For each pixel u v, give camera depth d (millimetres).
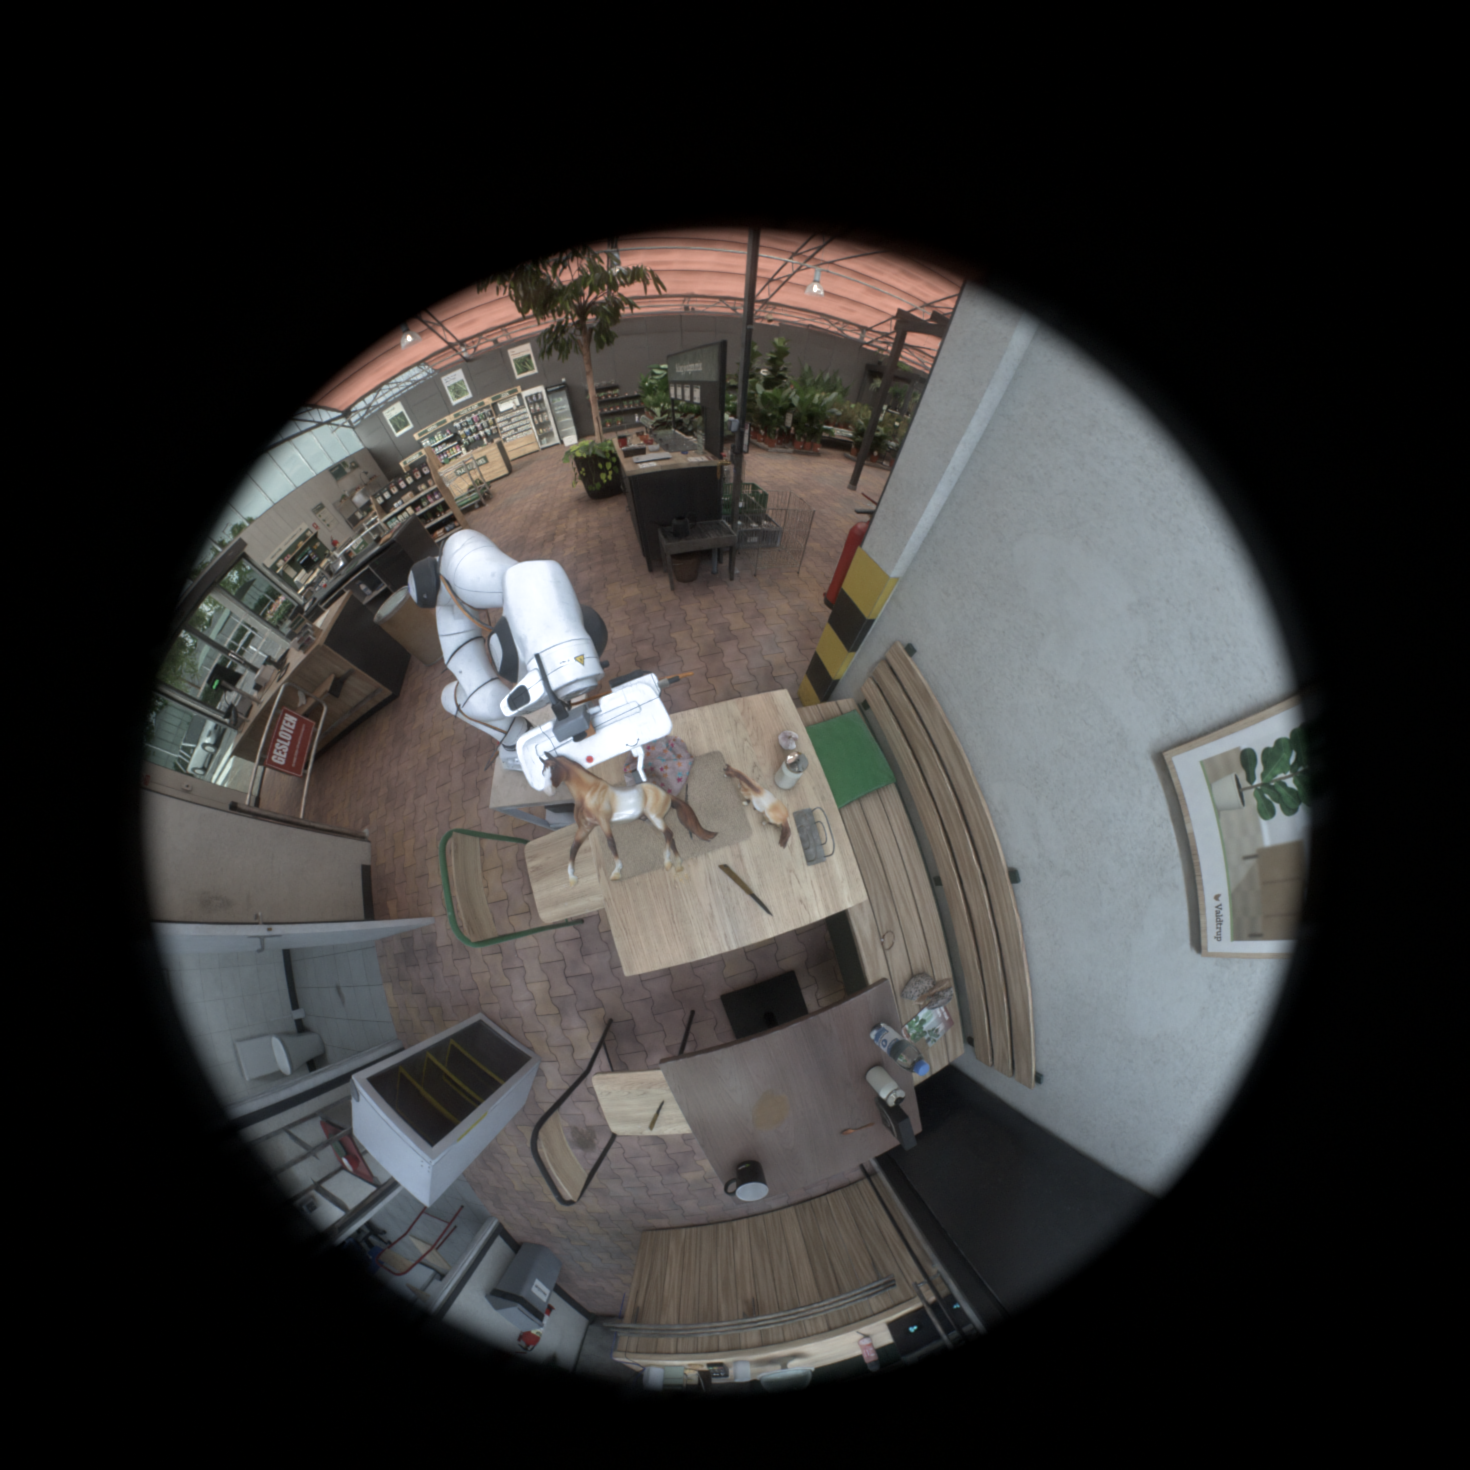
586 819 314
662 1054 1191
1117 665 244
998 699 568
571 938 1320
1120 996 272
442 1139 395
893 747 1048
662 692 1676
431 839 1391
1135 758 258
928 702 800
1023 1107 482
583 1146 979
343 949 1103
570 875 286
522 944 1291
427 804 1445
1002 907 666
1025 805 568
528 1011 1197
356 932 770
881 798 1088
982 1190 289
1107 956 330
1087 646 292
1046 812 505
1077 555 220
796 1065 594
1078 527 185
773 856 730
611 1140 681
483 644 518
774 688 1711
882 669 953
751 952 1348
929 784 910
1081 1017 370
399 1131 310
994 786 664
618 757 778
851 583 868
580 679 280
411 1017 1075
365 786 1446
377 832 1367
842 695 1342
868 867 1019
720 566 2036
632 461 1186
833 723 1066
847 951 1182
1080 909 419
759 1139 526
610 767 770
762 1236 689
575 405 3191
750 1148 516
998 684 551
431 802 1450
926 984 827
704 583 1962
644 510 1443
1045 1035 478
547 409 2899
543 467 3283
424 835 1393
